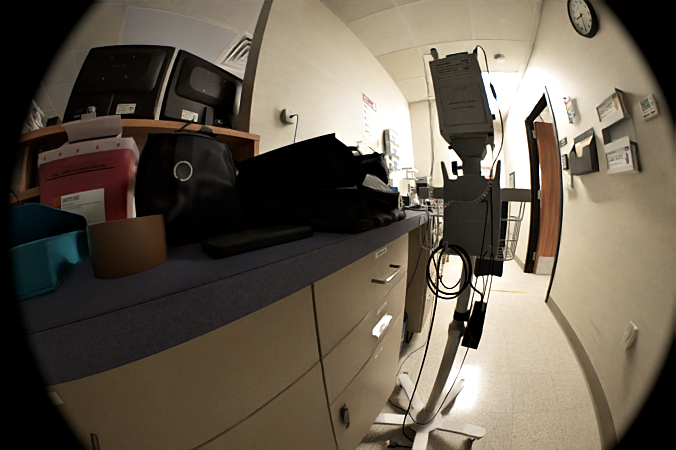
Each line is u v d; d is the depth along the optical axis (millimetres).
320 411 251
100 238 72
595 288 517
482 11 655
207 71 491
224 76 585
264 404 163
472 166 388
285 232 228
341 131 1214
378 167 447
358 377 369
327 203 330
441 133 394
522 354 784
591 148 499
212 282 113
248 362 152
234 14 751
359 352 361
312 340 236
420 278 1088
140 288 80
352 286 318
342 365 306
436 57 363
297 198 357
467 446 373
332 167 306
